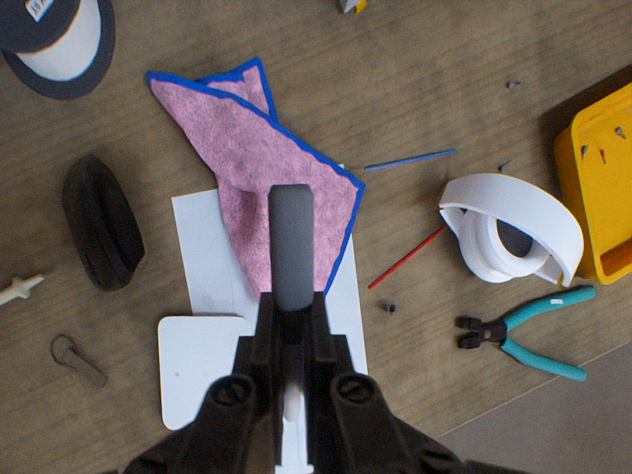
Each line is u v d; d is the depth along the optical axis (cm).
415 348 45.2
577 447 150.3
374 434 6.8
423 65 40.9
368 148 41.3
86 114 37.2
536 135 43.6
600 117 43.8
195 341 39.6
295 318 10.7
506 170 43.7
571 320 47.5
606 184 45.2
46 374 40.0
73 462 41.6
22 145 36.8
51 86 36.2
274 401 8.9
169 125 38.3
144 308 40.4
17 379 39.7
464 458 144.1
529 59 42.3
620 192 45.6
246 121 37.4
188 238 40.0
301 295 10.3
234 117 36.9
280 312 10.5
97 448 41.8
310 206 9.6
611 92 44.1
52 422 40.8
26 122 36.6
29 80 35.8
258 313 10.1
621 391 149.5
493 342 45.7
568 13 42.2
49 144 37.1
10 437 40.4
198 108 36.5
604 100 40.0
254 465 8.4
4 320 38.7
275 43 38.6
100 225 32.5
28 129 36.7
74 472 41.8
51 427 40.8
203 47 37.8
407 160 41.7
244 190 39.3
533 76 42.6
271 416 8.5
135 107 37.7
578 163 40.6
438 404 46.6
